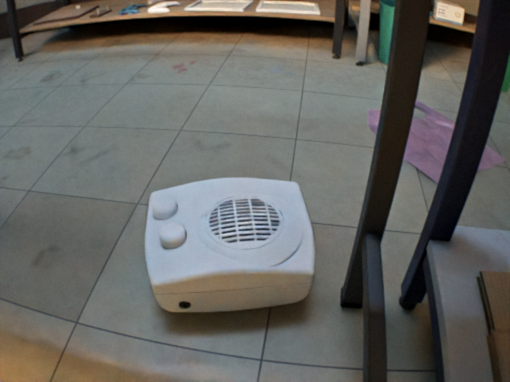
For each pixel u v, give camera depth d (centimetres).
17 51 162.1
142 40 170.9
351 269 56.1
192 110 112.4
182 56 149.5
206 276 53.3
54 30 210.1
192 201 63.8
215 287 54.9
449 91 130.0
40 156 95.9
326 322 59.5
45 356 52.7
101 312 60.1
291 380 52.0
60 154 96.2
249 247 55.5
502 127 111.2
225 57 147.2
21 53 164.3
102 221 76.7
